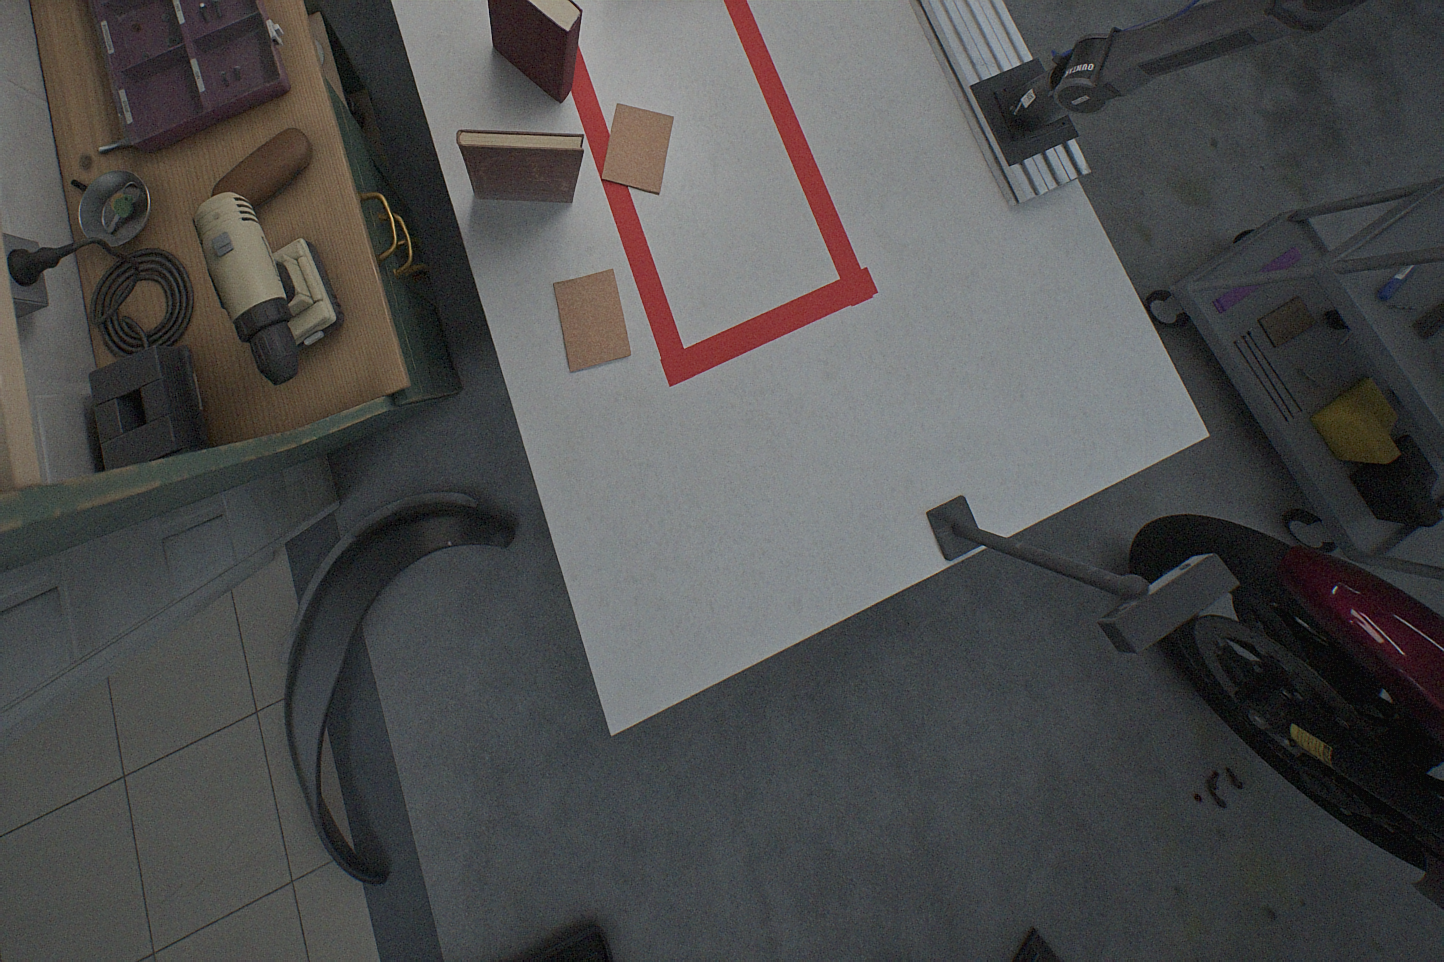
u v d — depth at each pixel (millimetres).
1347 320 1376
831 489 927
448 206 1858
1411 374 1342
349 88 1805
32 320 814
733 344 969
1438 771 1589
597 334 962
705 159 1032
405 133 1904
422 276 1394
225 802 1532
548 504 916
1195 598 596
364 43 1965
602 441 936
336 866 1508
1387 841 1271
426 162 1886
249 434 881
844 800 1554
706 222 1010
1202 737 1596
